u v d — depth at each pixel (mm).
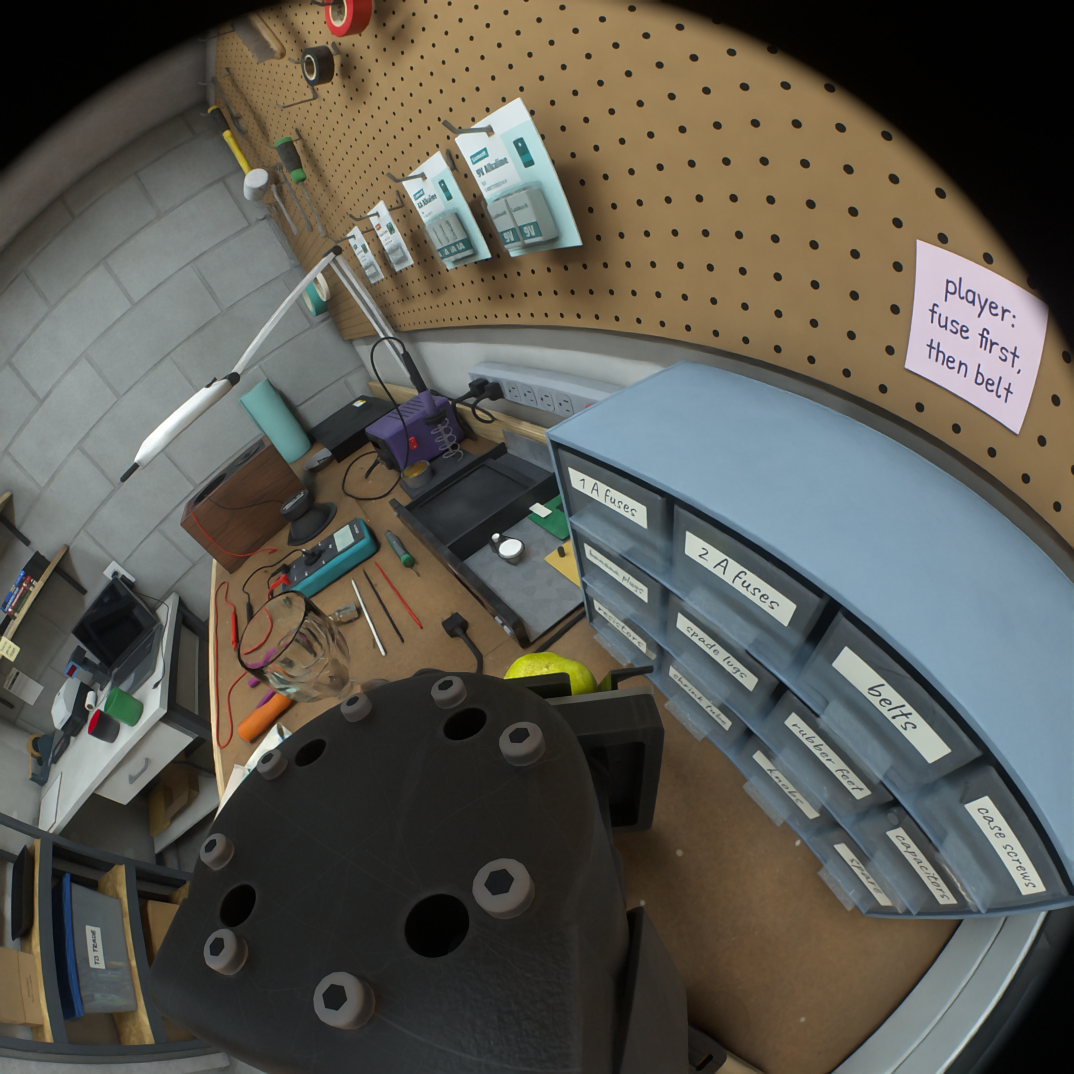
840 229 64
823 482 130
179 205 425
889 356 96
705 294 173
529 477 524
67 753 979
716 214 115
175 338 705
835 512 121
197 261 583
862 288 82
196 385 833
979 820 59
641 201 143
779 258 110
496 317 384
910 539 98
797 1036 129
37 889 570
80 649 983
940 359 67
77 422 666
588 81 67
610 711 139
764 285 133
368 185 300
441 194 219
